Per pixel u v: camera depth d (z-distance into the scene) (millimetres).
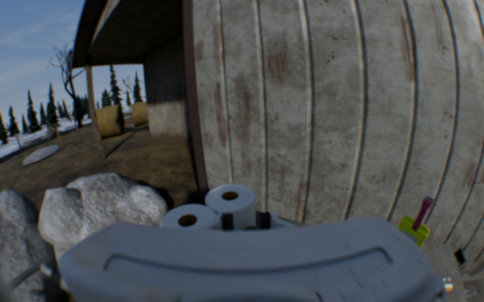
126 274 57
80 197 940
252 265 68
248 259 73
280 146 833
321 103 668
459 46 209
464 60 214
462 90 265
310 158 769
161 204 1328
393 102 491
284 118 781
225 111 962
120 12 1632
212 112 1008
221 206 368
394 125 511
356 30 484
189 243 86
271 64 734
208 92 982
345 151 663
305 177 807
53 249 695
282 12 618
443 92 335
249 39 749
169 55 3456
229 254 77
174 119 3926
